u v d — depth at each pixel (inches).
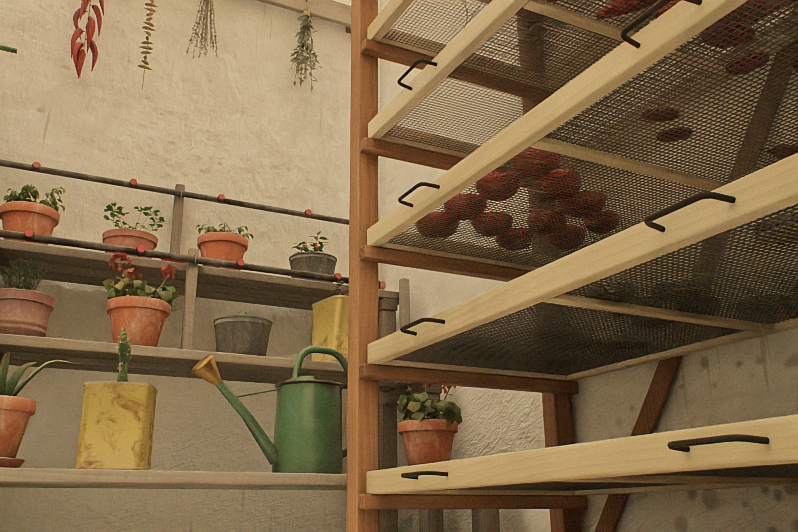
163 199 80.71
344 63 96.10
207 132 85.10
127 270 65.85
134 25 84.69
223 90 87.42
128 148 80.53
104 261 67.76
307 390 57.00
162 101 83.70
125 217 78.37
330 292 77.52
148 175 80.69
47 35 79.99
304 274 74.20
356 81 57.29
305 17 92.31
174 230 78.84
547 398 57.65
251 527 75.54
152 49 81.98
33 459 68.70
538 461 33.85
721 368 46.71
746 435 23.96
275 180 87.26
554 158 40.96
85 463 49.78
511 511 62.72
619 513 51.62
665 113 36.57
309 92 92.58
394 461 75.18
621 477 34.78
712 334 44.47
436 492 49.46
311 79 89.95
